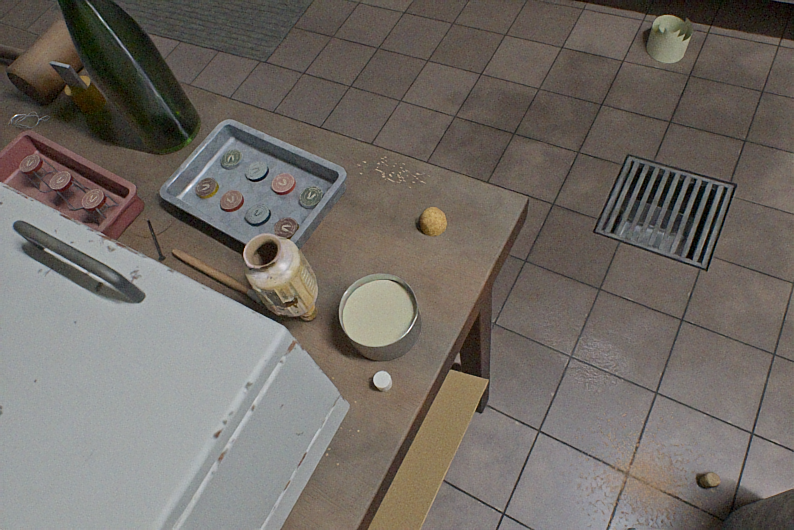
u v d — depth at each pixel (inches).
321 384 17.63
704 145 62.03
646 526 45.46
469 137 68.39
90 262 14.47
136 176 29.52
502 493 48.53
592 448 49.02
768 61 66.10
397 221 25.25
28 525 12.86
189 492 12.96
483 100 70.91
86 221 28.41
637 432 49.01
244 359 13.97
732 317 52.39
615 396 50.80
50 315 15.67
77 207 29.01
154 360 14.40
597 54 71.35
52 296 15.99
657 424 49.04
